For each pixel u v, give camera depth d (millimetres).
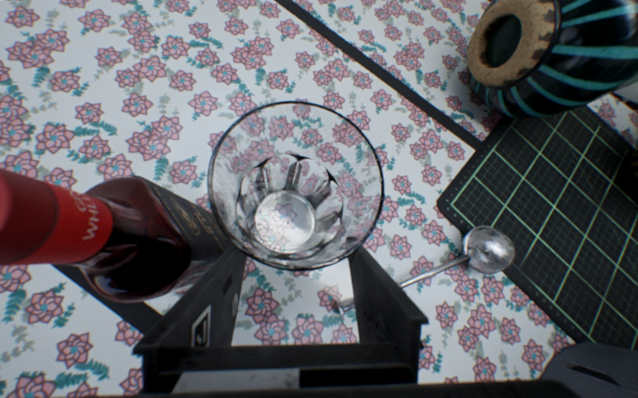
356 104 276
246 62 263
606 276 277
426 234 252
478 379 225
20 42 225
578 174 308
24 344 173
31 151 204
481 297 246
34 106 213
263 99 256
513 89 241
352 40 298
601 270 278
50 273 186
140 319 189
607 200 306
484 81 252
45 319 178
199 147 231
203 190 222
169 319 54
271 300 210
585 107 342
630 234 299
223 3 277
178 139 229
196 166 226
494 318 243
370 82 288
